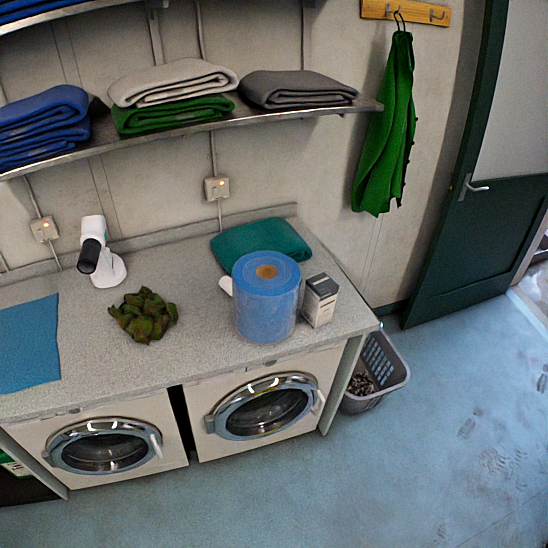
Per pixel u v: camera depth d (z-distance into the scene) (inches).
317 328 44.38
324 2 36.91
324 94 37.14
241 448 68.97
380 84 43.56
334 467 65.52
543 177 56.63
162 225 58.16
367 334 47.30
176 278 53.88
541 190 59.33
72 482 66.20
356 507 59.54
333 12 37.95
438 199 64.11
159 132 36.27
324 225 64.11
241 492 65.47
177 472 69.95
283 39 40.37
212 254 56.43
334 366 54.29
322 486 63.52
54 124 34.33
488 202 58.89
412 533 53.83
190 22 37.55
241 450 69.70
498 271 77.78
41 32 35.13
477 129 46.57
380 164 49.90
